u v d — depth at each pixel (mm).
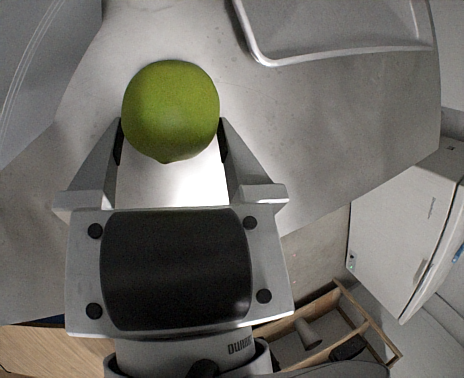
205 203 207
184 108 107
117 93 147
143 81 103
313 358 1364
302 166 218
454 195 633
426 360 1048
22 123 82
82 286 61
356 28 164
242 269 58
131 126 110
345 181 244
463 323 952
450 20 364
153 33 134
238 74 165
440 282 1086
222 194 207
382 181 267
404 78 206
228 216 69
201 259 57
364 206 1352
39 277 190
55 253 185
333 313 1989
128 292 50
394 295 1198
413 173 846
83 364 440
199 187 198
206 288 55
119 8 116
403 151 258
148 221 63
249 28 128
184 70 109
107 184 104
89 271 64
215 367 53
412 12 161
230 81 166
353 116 210
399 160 262
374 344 1483
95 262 67
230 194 130
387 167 259
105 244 53
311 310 1851
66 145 150
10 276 177
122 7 117
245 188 109
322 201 246
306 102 190
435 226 770
